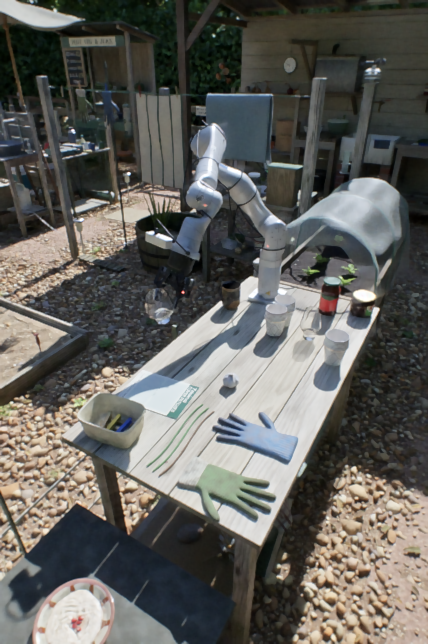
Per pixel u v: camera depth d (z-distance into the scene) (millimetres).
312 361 1420
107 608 893
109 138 5218
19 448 2075
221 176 1451
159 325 3029
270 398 1257
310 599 1482
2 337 2760
